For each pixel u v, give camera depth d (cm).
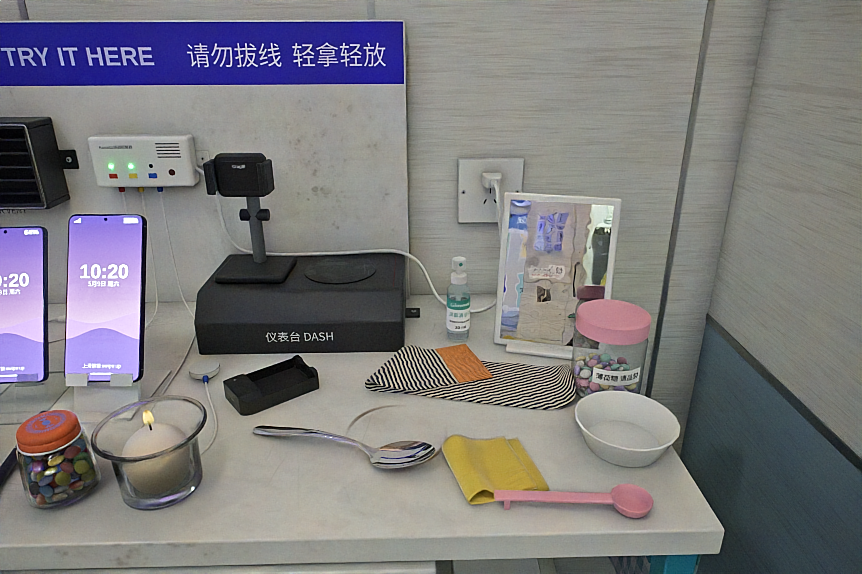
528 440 54.5
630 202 81.2
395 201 78.2
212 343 68.7
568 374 61.6
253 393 58.1
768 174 72.4
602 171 79.4
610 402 56.7
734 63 74.6
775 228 71.1
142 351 58.0
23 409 59.2
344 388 62.6
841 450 60.2
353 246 80.4
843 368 60.1
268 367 63.7
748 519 77.6
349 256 79.5
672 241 83.4
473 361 66.8
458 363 66.3
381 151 75.7
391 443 53.2
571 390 60.4
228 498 47.7
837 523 61.0
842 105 59.7
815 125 63.8
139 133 74.1
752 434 76.4
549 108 76.1
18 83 71.4
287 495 48.0
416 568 44.8
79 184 76.3
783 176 69.5
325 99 73.1
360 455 52.6
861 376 57.6
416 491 48.4
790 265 68.4
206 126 73.9
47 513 46.3
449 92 75.1
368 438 54.8
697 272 85.4
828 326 62.2
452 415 58.1
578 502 45.8
